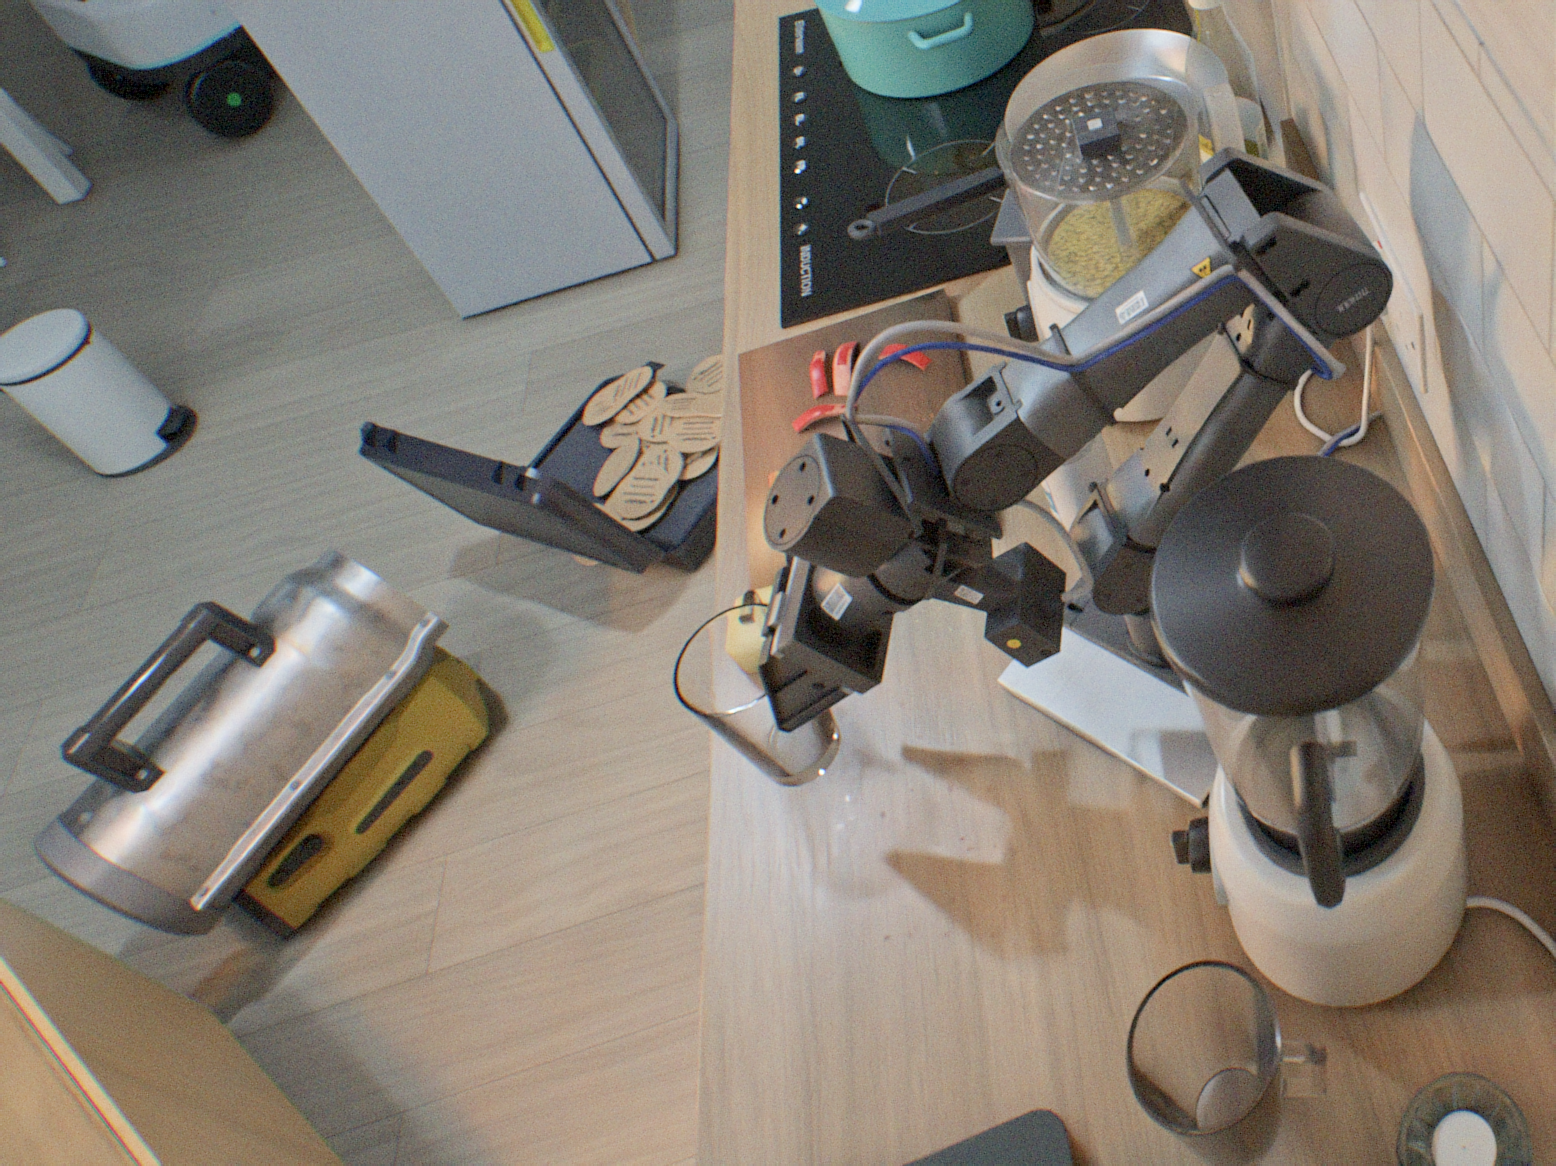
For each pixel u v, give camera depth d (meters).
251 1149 1.499
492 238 2.755
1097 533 0.964
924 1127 0.863
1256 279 0.837
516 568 2.404
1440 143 0.814
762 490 1.210
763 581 1.143
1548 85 0.611
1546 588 0.842
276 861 1.922
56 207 3.308
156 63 3.229
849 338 1.328
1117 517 0.950
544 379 2.720
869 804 1.015
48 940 1.596
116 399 2.596
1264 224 0.806
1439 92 0.786
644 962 1.907
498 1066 1.833
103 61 3.313
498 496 2.043
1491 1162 0.776
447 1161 1.760
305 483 2.598
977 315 1.354
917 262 1.408
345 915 2.002
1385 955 0.828
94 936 2.022
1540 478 0.788
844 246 1.437
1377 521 0.693
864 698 1.076
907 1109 0.871
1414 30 0.805
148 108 3.569
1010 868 0.970
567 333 2.805
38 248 3.203
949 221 1.447
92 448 2.608
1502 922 0.909
